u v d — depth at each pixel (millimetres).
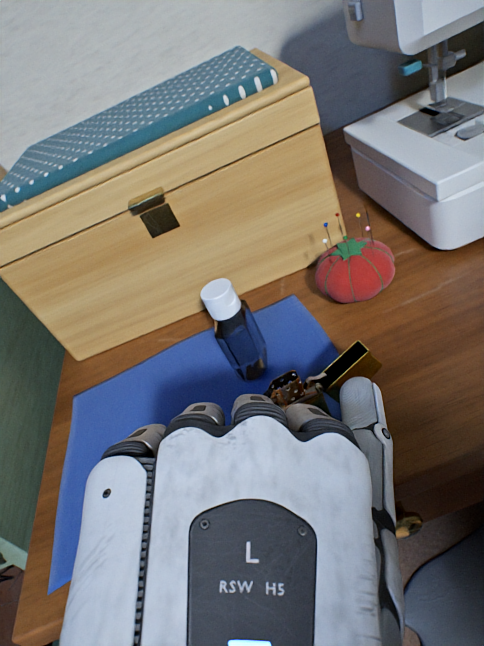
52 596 280
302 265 432
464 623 417
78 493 333
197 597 90
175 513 104
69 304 419
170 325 451
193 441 119
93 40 562
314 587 93
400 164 366
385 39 322
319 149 365
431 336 318
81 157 362
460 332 311
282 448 118
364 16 337
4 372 426
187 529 101
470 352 296
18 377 444
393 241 415
